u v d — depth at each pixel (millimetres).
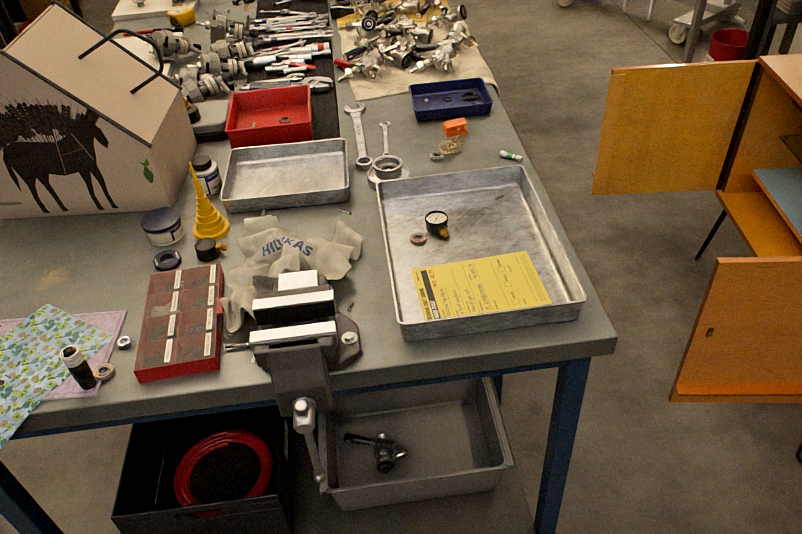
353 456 1712
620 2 4479
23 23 4756
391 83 1732
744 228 2125
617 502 1785
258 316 889
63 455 2012
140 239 1294
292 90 1623
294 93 1629
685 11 4291
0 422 980
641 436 1933
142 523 1418
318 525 1580
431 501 1608
